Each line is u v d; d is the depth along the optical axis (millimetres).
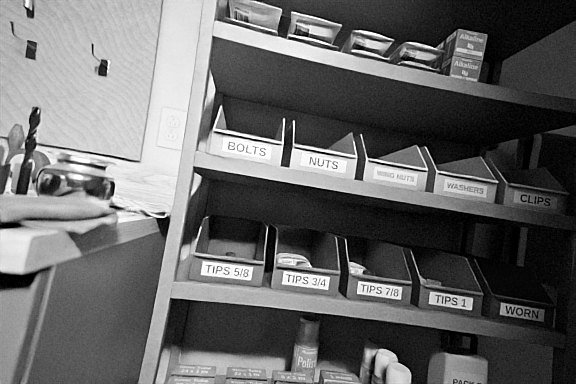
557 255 994
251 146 634
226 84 831
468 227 1017
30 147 494
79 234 356
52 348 350
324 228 996
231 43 617
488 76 1049
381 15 887
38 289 308
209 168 600
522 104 702
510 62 1096
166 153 925
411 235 1041
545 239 990
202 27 598
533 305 727
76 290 373
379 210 1025
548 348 1108
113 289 483
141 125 902
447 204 674
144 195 874
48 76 870
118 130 893
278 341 972
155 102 921
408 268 745
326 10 899
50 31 872
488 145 1018
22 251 278
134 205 706
